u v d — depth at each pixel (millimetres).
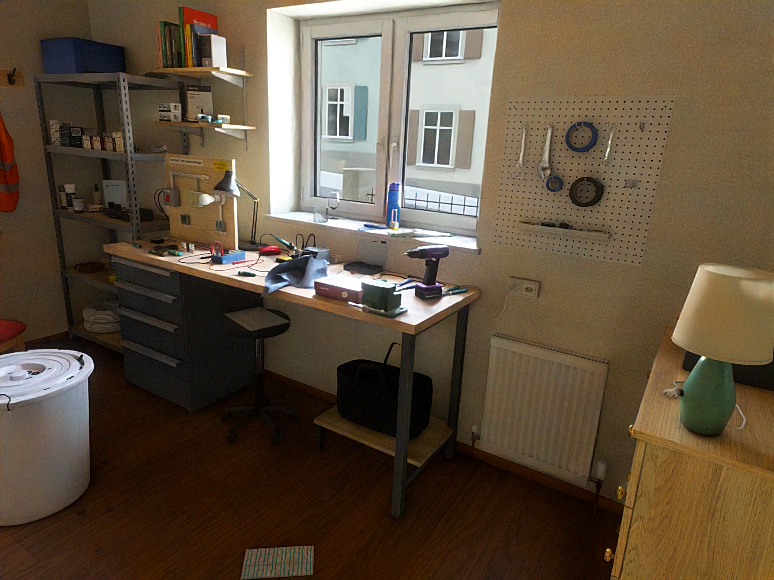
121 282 2859
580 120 1977
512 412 2310
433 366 2600
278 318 2588
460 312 2345
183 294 2620
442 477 2408
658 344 2014
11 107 3234
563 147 2029
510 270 2274
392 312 1925
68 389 1980
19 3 3179
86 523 2037
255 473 2369
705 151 1806
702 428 1128
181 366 2753
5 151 3154
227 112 3009
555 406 2189
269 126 2859
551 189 2057
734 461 1058
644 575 1221
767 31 1660
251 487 2275
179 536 1988
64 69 3130
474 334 2436
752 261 1800
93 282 3418
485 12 2333
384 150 2761
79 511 2094
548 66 2020
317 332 2988
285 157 3008
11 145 3180
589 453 2157
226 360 2954
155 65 3259
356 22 2694
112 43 3439
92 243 3796
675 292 1945
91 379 3178
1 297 3376
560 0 1952
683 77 1797
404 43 2573
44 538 1959
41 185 3447
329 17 2798
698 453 1091
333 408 2632
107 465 2383
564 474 2231
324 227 2758
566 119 2003
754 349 1026
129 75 2853
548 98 2022
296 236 2769
